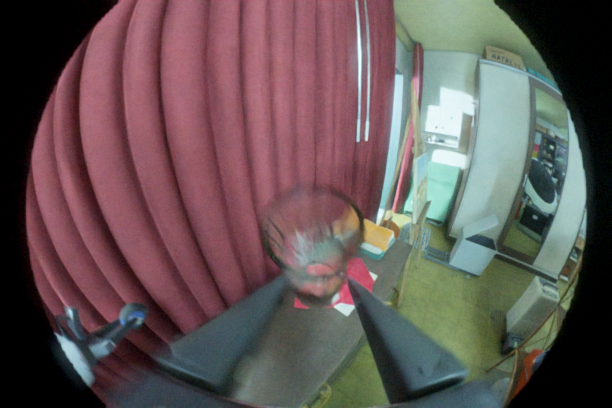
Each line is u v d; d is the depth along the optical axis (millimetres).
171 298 475
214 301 600
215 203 528
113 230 319
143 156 321
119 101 250
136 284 391
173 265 503
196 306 594
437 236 2039
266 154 581
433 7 710
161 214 395
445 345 845
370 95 987
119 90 239
